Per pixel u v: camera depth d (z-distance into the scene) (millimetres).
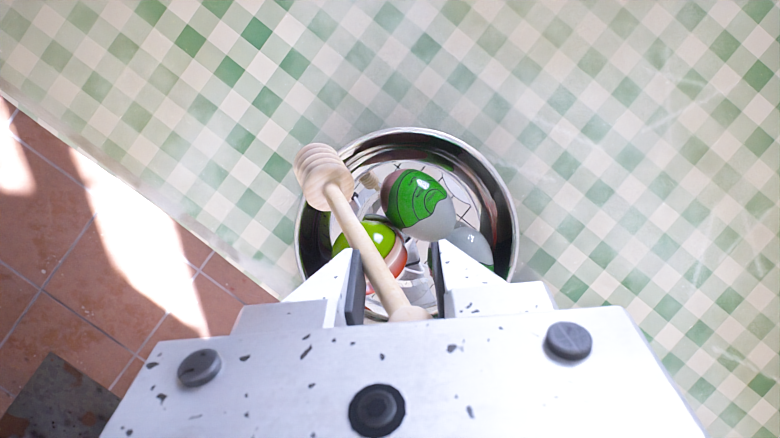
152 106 319
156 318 1122
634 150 327
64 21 311
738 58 320
